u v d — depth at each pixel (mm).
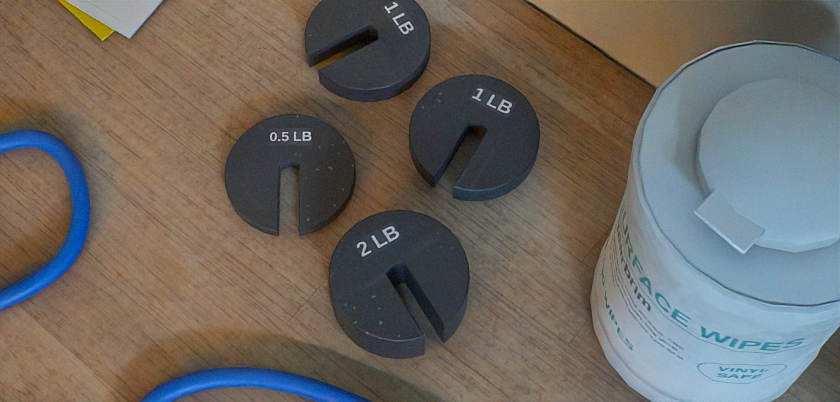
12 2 772
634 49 735
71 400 670
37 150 730
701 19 669
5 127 737
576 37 760
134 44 759
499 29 762
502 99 725
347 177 714
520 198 717
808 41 622
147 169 725
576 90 745
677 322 572
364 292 663
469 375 675
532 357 679
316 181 713
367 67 735
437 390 672
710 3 654
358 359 679
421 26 746
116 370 677
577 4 740
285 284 696
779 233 511
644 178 534
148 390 672
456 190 706
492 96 726
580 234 708
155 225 711
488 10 768
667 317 575
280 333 685
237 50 757
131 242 707
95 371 676
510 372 676
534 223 711
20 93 746
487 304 691
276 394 671
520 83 747
